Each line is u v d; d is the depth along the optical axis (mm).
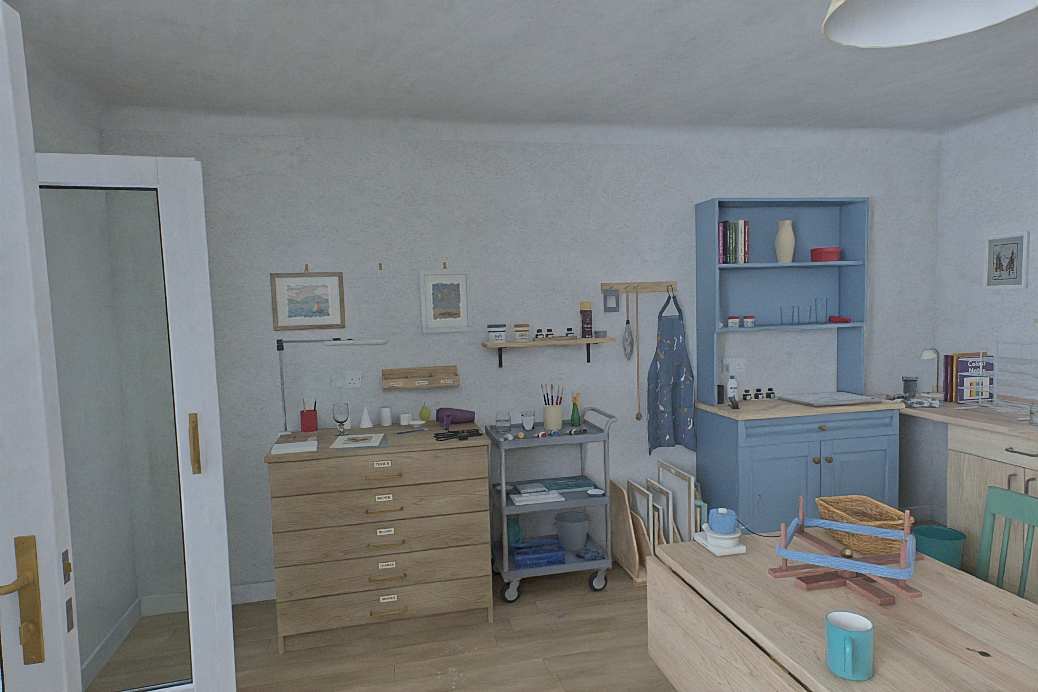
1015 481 3057
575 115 3301
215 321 3188
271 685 2574
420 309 3400
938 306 4076
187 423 2317
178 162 2253
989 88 3144
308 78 2668
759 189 3777
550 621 2998
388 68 2579
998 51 2661
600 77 2757
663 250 3675
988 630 1402
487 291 3471
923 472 4166
